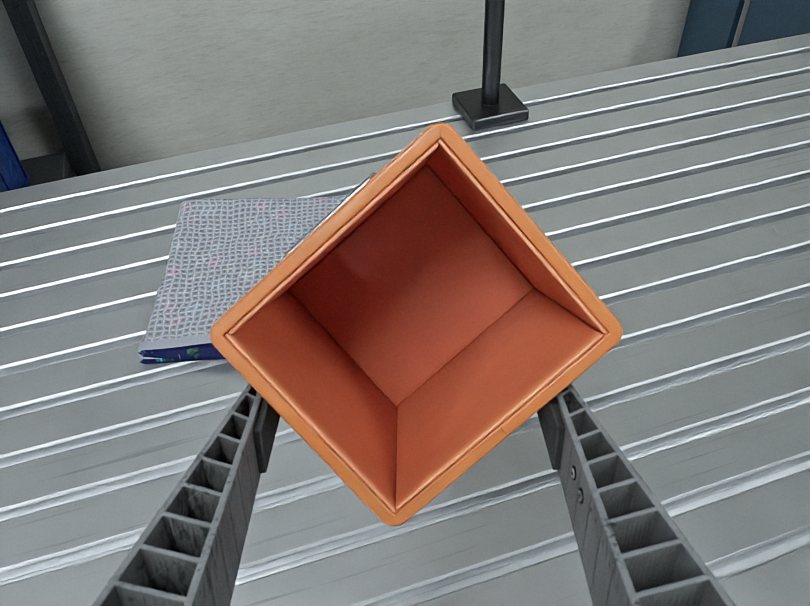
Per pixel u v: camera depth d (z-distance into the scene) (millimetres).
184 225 569
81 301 535
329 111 1302
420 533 390
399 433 248
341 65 1248
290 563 393
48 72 1036
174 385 473
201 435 443
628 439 428
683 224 571
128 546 404
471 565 376
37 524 403
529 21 1305
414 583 370
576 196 607
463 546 384
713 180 612
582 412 185
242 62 1187
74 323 518
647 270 534
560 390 186
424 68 1303
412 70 1298
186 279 529
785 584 361
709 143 654
